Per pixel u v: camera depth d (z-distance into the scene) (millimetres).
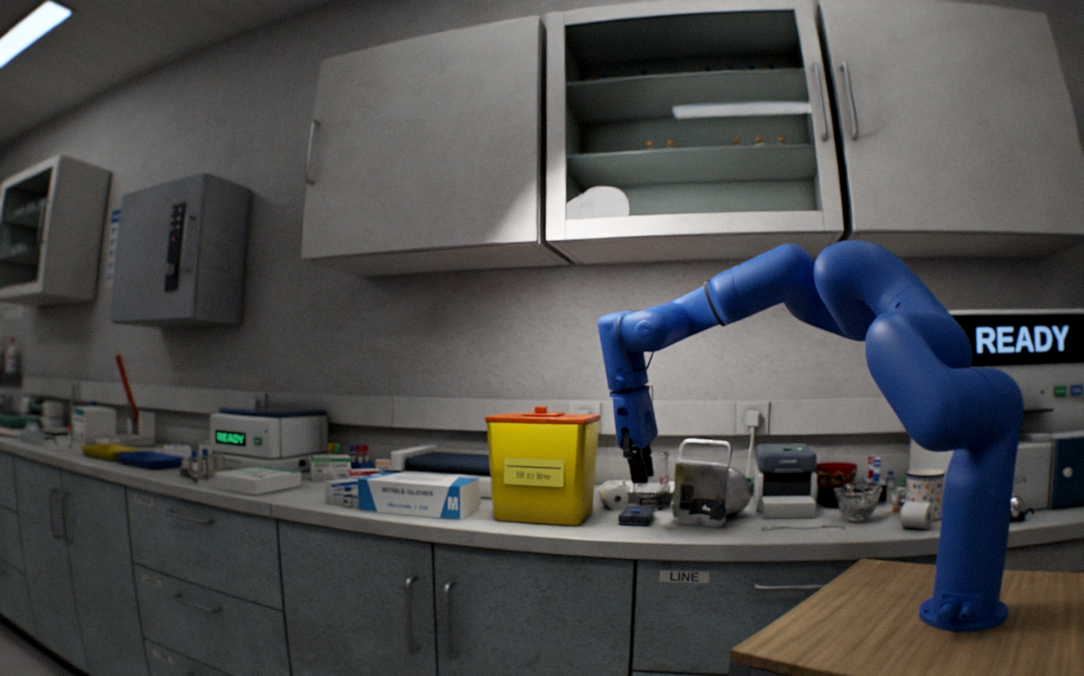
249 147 2196
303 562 1307
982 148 1190
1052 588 628
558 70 1502
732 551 1038
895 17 1262
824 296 870
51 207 2146
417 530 1209
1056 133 1125
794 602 1015
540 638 1143
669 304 1146
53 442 1893
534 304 1825
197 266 1908
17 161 2859
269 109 2183
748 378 1641
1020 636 519
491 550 1184
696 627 1062
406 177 1600
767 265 961
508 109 1532
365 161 1642
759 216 1343
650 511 1243
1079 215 1102
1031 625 538
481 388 1853
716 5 1397
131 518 1495
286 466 1716
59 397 2431
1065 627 501
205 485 1445
